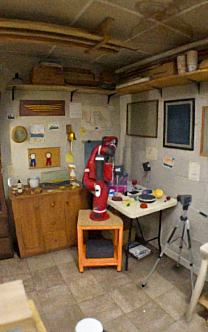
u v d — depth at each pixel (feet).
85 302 4.968
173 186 6.915
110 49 5.412
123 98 9.129
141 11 3.961
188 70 4.764
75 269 6.461
